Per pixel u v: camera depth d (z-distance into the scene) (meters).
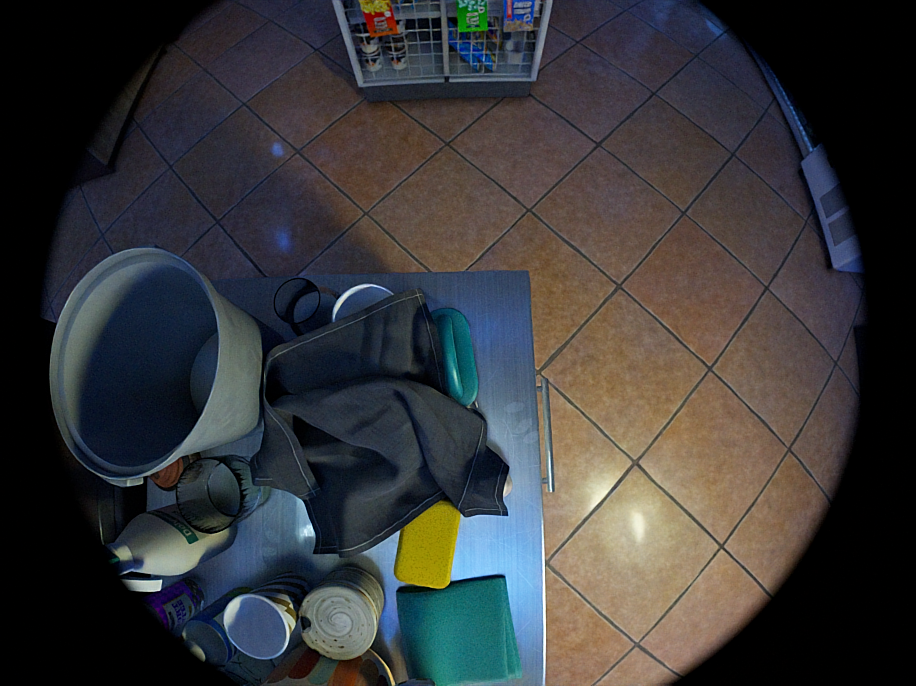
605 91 1.499
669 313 1.284
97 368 0.339
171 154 1.487
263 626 0.372
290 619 0.347
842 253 1.188
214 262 1.365
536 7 1.083
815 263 1.315
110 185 1.471
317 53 1.584
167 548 0.326
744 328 1.266
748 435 1.185
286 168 1.445
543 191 1.395
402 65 1.367
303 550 0.434
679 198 1.381
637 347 1.261
